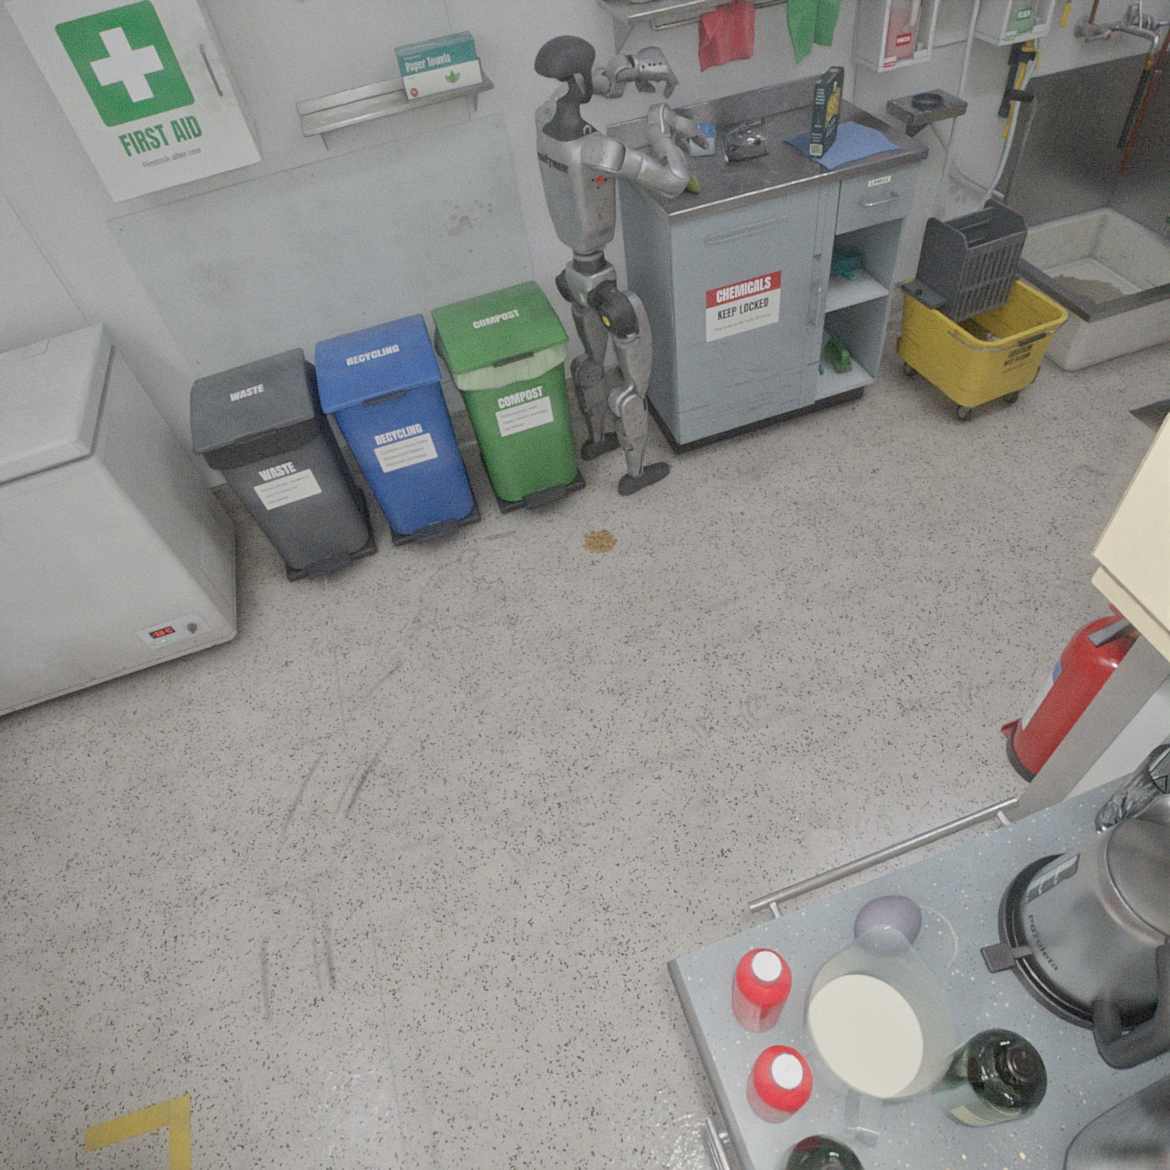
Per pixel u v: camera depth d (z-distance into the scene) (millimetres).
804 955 832
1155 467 386
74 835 2053
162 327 2239
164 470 2220
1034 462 2491
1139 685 887
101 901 1923
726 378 2449
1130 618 458
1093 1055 736
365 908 1836
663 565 2406
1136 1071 722
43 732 2289
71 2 1545
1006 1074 602
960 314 2506
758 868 1784
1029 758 1370
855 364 2741
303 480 2279
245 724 2219
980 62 2412
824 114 1991
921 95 2393
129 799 2105
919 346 2642
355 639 2370
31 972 1824
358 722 2176
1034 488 2419
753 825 1850
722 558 2394
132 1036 1705
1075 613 2109
